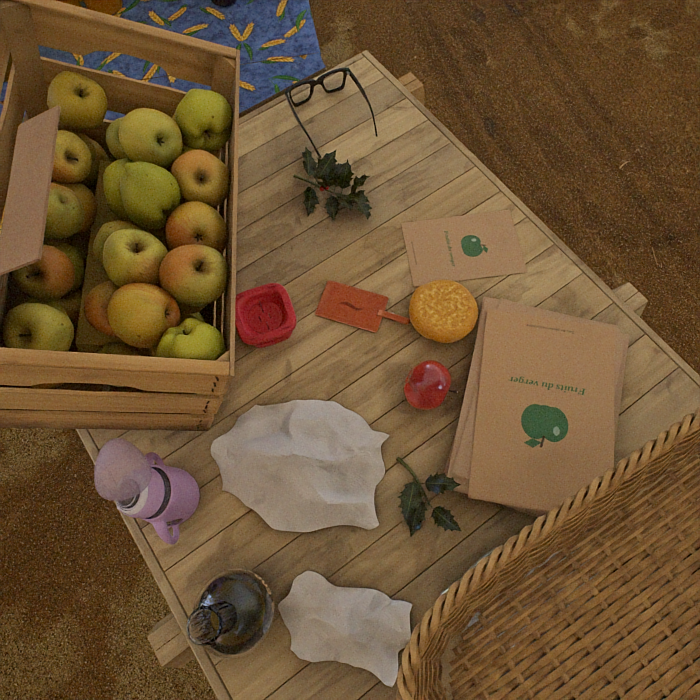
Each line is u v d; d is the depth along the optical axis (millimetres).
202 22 1133
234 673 690
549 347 812
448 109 2022
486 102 2032
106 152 916
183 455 795
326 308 877
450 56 2124
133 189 640
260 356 851
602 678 471
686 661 474
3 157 703
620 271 1752
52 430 1592
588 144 1948
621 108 2007
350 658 687
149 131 674
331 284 893
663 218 1824
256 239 933
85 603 1416
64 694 1340
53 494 1522
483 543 742
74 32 710
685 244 1784
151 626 1392
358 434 787
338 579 729
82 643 1381
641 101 2018
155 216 654
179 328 603
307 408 798
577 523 479
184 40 724
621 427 798
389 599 712
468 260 907
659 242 1789
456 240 923
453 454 760
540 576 501
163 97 817
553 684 469
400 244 923
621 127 1974
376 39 2167
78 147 698
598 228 1814
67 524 1491
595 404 777
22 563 1456
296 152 1002
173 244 659
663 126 1972
